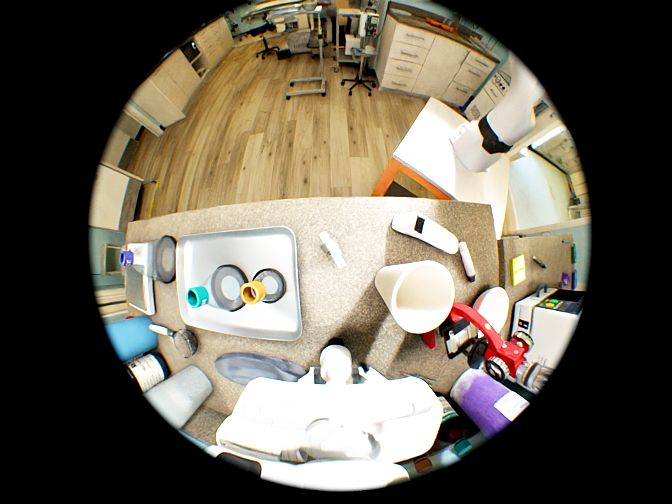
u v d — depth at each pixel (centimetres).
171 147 130.1
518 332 8.9
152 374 14.3
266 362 22.2
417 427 5.7
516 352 7.3
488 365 8.8
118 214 77.9
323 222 26.5
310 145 128.6
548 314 14.7
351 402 9.6
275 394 9.8
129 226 25.2
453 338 16.3
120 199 78.8
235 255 25.1
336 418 7.0
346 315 24.5
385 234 26.5
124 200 84.7
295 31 119.3
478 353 11.9
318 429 6.2
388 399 9.7
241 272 23.9
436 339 24.0
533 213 128.7
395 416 7.6
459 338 16.3
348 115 134.9
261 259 25.2
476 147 29.9
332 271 25.5
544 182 139.9
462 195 35.1
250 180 123.1
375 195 63.3
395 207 27.2
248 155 126.7
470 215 27.5
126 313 43.1
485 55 57.2
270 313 23.9
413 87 125.7
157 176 123.9
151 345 18.8
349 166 126.2
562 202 138.7
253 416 6.6
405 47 79.6
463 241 26.7
